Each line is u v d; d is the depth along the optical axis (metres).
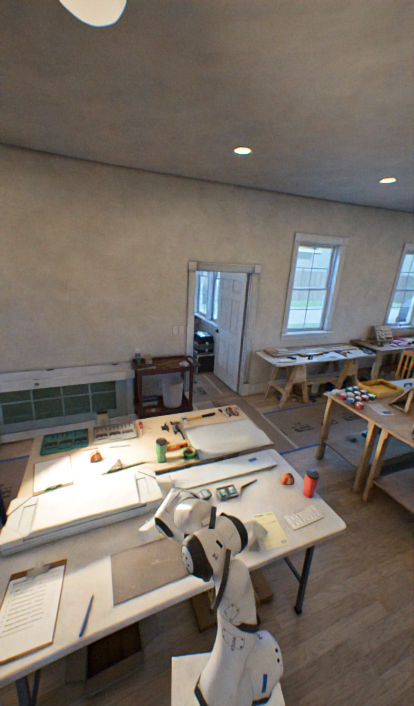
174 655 1.678
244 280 4.366
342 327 5.238
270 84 1.607
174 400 3.937
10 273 3.097
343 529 1.642
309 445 3.621
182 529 0.965
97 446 2.197
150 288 3.710
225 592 0.773
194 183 3.503
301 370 4.358
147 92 1.742
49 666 1.629
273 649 0.837
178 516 0.976
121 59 1.483
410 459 3.465
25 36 1.401
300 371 4.380
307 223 4.272
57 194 3.032
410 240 5.175
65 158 2.964
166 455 2.139
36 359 3.467
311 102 1.763
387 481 2.691
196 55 1.420
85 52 1.459
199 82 1.618
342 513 2.656
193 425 2.542
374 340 5.227
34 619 1.185
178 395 3.941
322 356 4.581
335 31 1.261
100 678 1.458
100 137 2.432
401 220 4.944
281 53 1.384
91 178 3.098
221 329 5.226
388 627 1.873
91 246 3.302
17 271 3.114
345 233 4.591
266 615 1.875
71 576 1.335
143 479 1.818
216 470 2.011
